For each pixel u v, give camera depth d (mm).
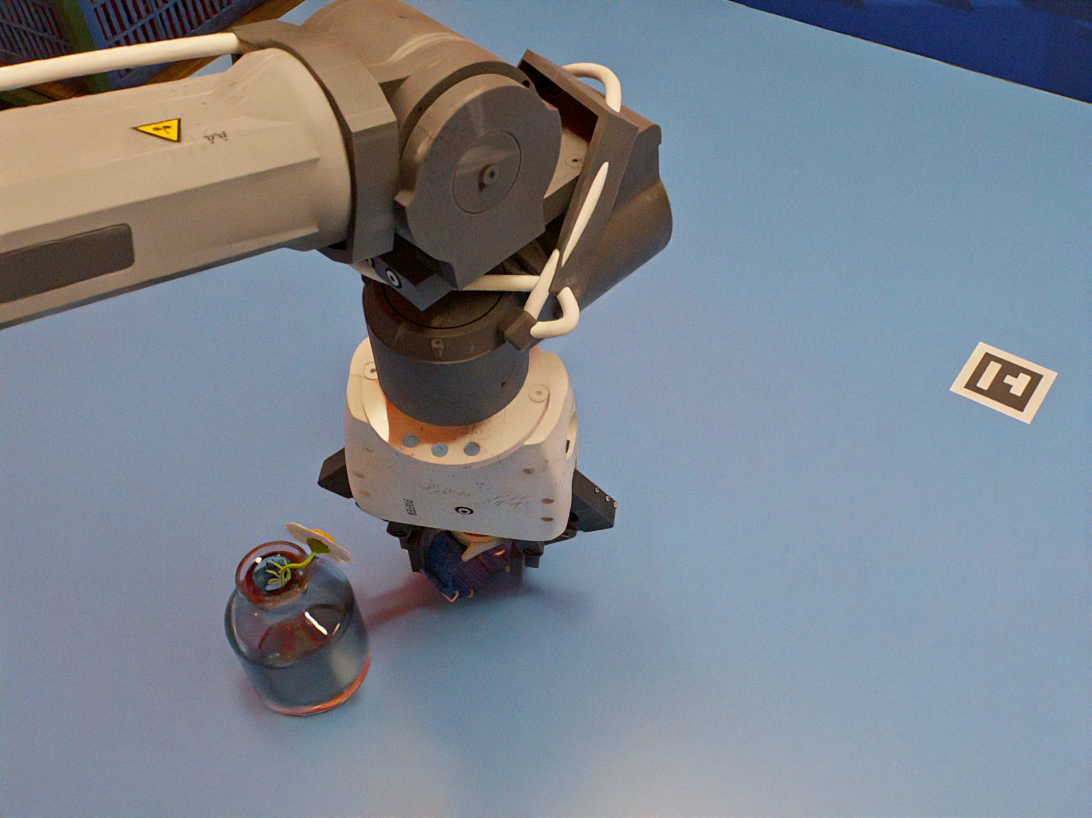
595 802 509
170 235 261
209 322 733
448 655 562
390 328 365
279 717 543
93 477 649
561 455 443
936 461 632
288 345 716
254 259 774
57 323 738
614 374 687
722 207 791
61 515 631
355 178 285
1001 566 584
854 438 646
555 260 361
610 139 358
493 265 336
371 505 493
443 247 315
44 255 241
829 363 686
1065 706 531
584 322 719
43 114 260
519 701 544
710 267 749
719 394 673
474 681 552
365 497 486
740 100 879
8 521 630
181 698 552
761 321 713
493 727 536
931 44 900
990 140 831
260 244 282
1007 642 555
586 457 644
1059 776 509
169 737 539
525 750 527
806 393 671
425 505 478
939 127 845
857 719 531
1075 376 671
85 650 573
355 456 453
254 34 296
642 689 546
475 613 578
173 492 639
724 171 819
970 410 657
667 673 551
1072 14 821
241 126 271
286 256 774
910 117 855
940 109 860
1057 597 571
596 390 679
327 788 519
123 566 606
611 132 357
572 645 563
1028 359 682
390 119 284
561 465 447
